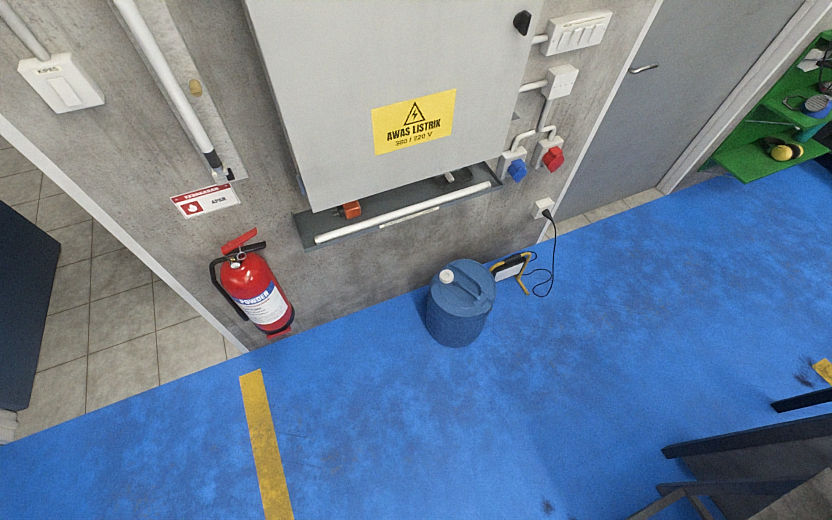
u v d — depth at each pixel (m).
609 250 2.160
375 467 1.556
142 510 1.471
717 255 2.147
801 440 1.057
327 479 1.531
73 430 1.625
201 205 1.038
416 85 0.800
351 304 1.855
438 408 1.685
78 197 0.884
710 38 1.473
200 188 0.998
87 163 0.832
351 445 1.600
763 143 2.183
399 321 1.912
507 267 1.821
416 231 1.577
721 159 2.152
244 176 0.983
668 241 2.198
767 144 2.163
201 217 1.074
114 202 0.930
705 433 1.636
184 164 0.926
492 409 1.684
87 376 1.749
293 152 0.826
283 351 1.822
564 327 1.900
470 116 0.933
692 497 1.365
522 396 1.715
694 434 1.633
